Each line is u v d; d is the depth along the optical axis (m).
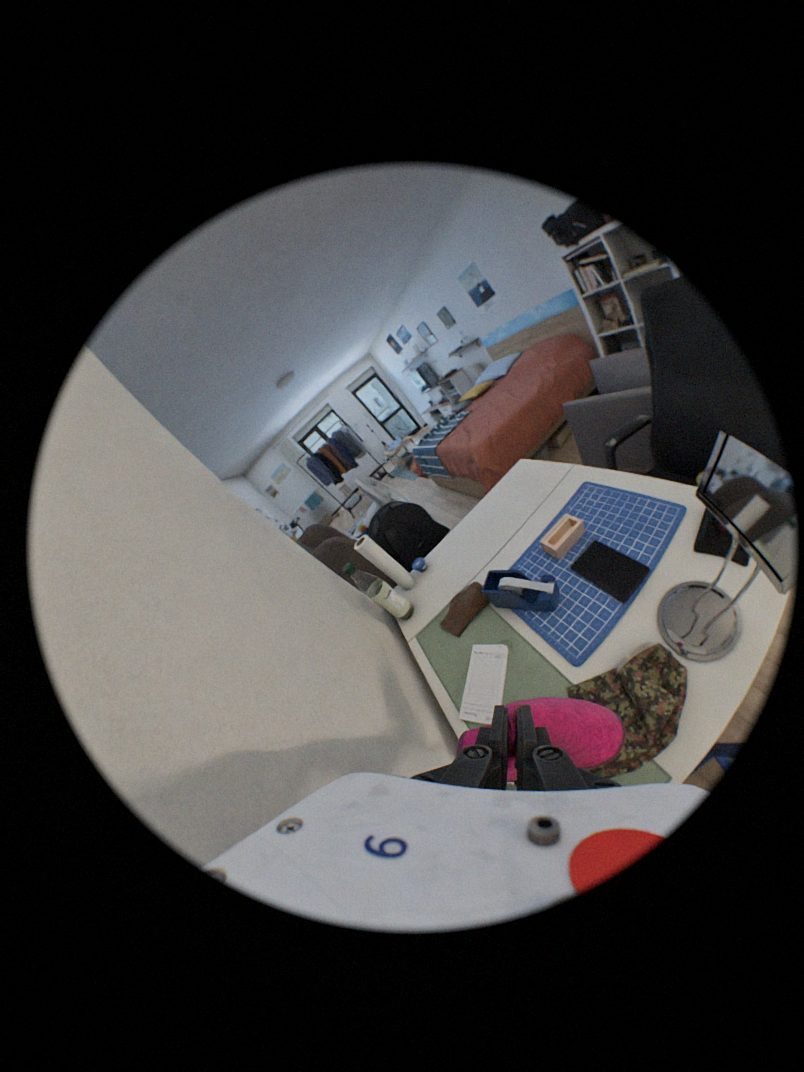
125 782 0.060
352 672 0.408
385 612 0.862
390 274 1.973
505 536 0.690
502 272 1.536
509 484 0.838
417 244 1.581
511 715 0.097
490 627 0.532
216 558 0.331
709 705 0.167
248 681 0.222
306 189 0.469
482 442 1.587
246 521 0.515
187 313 0.728
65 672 0.067
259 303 1.128
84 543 0.131
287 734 0.205
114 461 0.221
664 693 0.208
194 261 0.487
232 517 0.469
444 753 0.378
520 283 1.535
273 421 4.015
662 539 0.354
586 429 0.980
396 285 2.369
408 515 1.096
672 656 0.230
